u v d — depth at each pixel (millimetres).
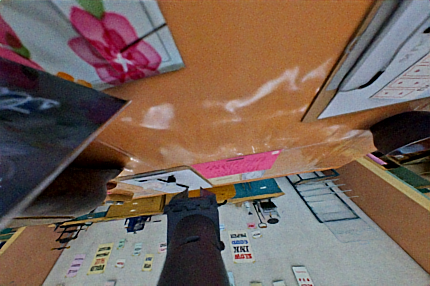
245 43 95
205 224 138
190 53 97
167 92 124
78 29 78
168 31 83
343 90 142
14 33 76
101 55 90
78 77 102
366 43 102
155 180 370
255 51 101
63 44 83
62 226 1911
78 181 154
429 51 113
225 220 1854
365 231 1461
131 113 142
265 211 1608
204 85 122
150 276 1559
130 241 1910
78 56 89
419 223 1112
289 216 1725
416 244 1181
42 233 1873
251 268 1429
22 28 75
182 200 179
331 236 1489
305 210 1739
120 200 498
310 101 158
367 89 145
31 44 81
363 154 392
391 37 99
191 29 85
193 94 130
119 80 107
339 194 1798
